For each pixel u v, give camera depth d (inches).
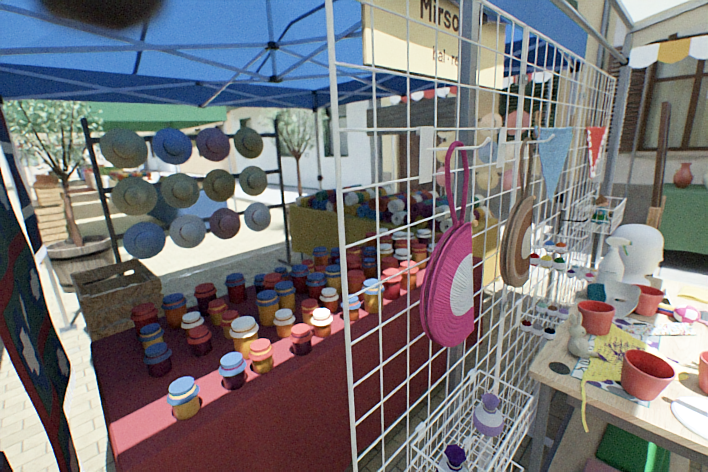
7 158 66.67
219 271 153.56
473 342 78.06
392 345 54.05
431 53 40.73
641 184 166.97
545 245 40.44
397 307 54.72
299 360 42.35
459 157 29.41
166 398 36.68
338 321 51.30
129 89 109.29
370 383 51.11
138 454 29.96
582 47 79.67
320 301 56.86
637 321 47.12
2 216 41.55
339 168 15.63
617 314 48.56
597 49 166.98
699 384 34.39
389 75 128.46
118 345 47.27
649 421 30.91
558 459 50.24
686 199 114.37
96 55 96.69
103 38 91.11
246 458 36.85
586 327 44.69
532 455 42.56
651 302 47.28
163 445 30.78
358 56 120.28
